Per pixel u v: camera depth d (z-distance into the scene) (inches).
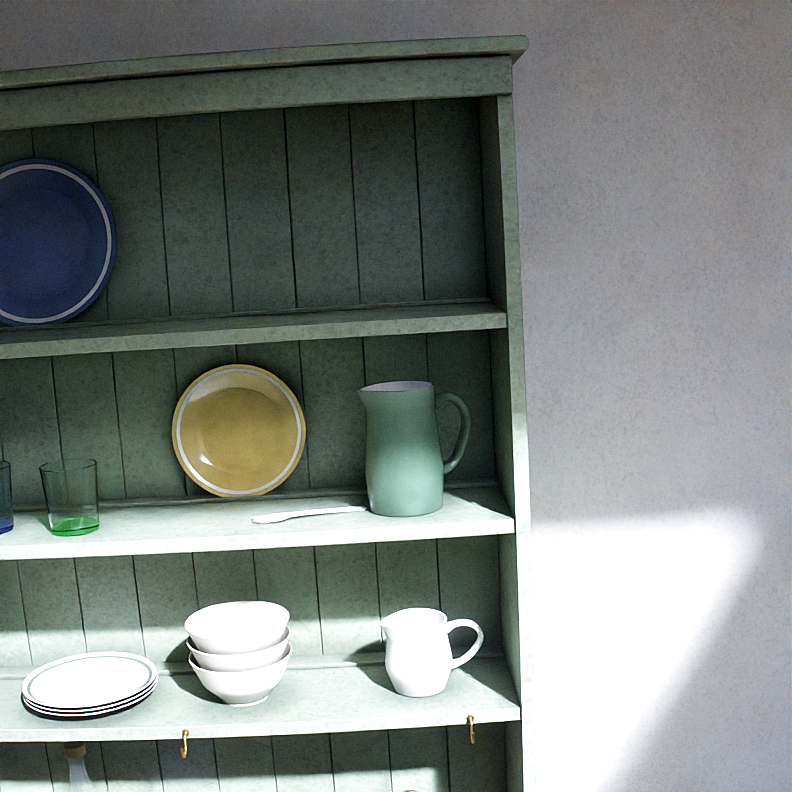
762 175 64.23
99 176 61.82
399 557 65.74
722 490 67.14
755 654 68.92
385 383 60.03
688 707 69.35
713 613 68.38
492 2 62.29
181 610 65.90
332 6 62.09
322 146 61.93
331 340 63.63
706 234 64.69
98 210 61.37
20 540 56.51
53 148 61.49
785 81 63.39
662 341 65.60
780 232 64.78
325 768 67.77
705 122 63.66
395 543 65.60
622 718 69.32
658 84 63.26
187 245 62.57
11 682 63.65
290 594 65.92
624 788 70.13
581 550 67.47
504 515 56.81
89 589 65.56
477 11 62.35
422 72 51.90
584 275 64.87
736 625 68.56
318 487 64.94
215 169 61.96
